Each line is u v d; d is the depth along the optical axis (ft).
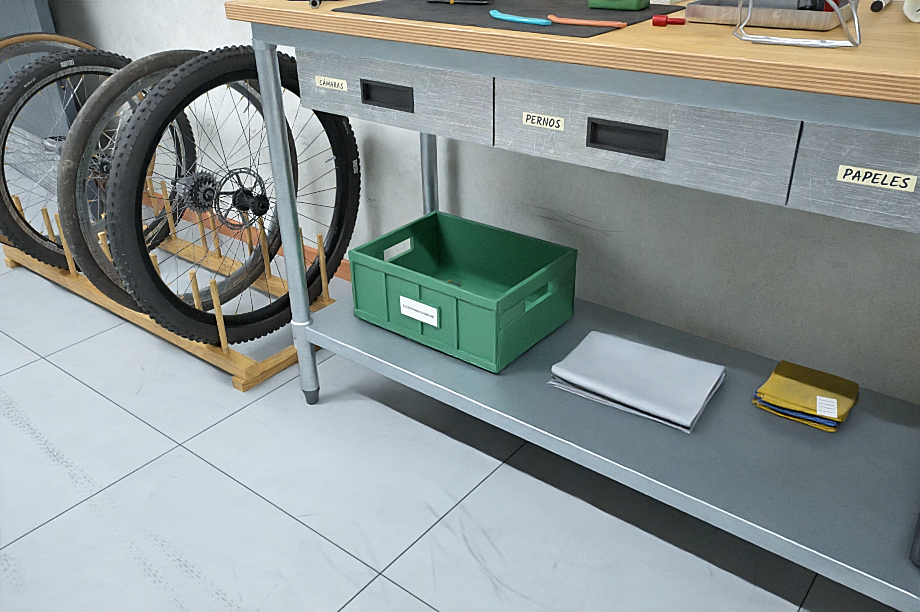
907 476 4.196
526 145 3.978
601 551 4.716
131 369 6.619
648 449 4.423
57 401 6.229
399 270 5.292
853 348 5.042
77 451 5.669
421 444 5.647
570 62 3.423
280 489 5.258
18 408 6.157
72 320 7.397
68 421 5.991
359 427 5.840
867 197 3.068
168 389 6.342
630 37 3.413
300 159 7.802
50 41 7.768
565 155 3.855
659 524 4.905
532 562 4.650
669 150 3.503
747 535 3.948
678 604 4.367
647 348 5.199
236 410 6.066
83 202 6.022
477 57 3.840
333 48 4.434
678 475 4.227
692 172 3.475
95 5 9.034
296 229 5.408
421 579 4.554
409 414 5.970
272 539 4.858
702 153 3.413
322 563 4.677
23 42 7.583
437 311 5.209
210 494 5.232
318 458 5.534
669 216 5.490
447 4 4.399
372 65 4.431
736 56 2.996
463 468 5.406
